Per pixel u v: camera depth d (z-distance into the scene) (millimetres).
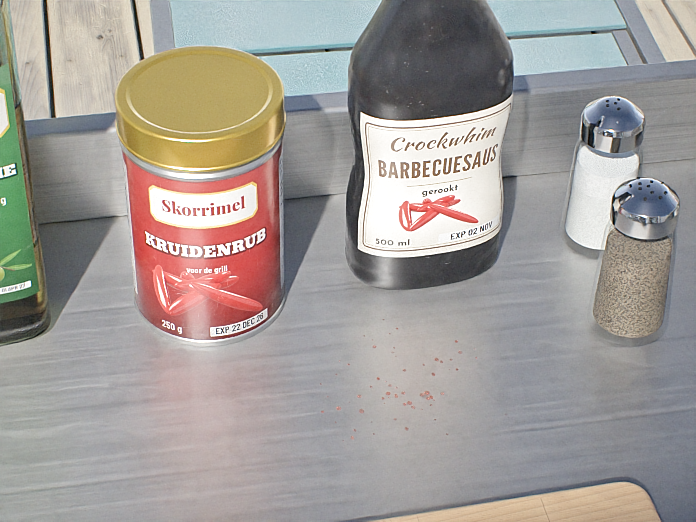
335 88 2018
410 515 737
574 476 786
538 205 942
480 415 815
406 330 861
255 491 776
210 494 774
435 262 872
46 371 834
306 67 2052
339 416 814
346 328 862
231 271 822
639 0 2794
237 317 843
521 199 946
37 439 799
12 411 813
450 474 786
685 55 2668
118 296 878
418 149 823
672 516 767
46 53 2650
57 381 829
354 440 802
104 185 912
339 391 827
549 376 837
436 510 741
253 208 806
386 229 854
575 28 2134
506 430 808
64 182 906
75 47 2661
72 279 888
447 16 784
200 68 813
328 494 775
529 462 792
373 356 846
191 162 774
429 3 780
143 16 2734
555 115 937
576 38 2111
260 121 779
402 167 831
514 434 806
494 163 851
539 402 823
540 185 956
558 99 930
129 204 821
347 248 886
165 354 845
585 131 869
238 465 788
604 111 863
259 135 780
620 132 859
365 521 763
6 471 783
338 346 852
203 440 800
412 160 828
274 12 2152
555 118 939
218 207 795
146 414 813
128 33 2694
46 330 857
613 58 2078
